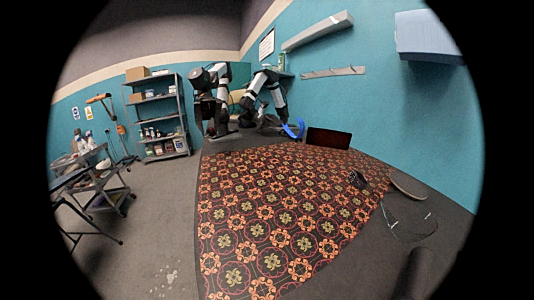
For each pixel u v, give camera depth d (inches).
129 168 61.61
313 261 4.73
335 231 6.29
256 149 19.07
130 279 11.67
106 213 26.57
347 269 3.96
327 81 23.60
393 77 10.96
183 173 67.81
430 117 7.44
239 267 4.54
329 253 5.01
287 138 25.22
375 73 13.48
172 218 37.36
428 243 2.86
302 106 33.92
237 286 3.61
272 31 35.85
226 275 4.06
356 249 4.89
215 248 5.37
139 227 28.78
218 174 12.44
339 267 4.18
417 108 8.98
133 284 10.97
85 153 15.65
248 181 11.55
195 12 51.10
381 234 5.25
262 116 24.21
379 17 7.83
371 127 17.10
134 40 39.23
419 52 4.05
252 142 22.46
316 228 6.72
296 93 34.95
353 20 11.95
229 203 8.81
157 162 78.41
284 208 8.51
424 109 8.02
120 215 27.89
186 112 88.31
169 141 90.33
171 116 70.51
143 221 31.83
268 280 3.97
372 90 15.09
